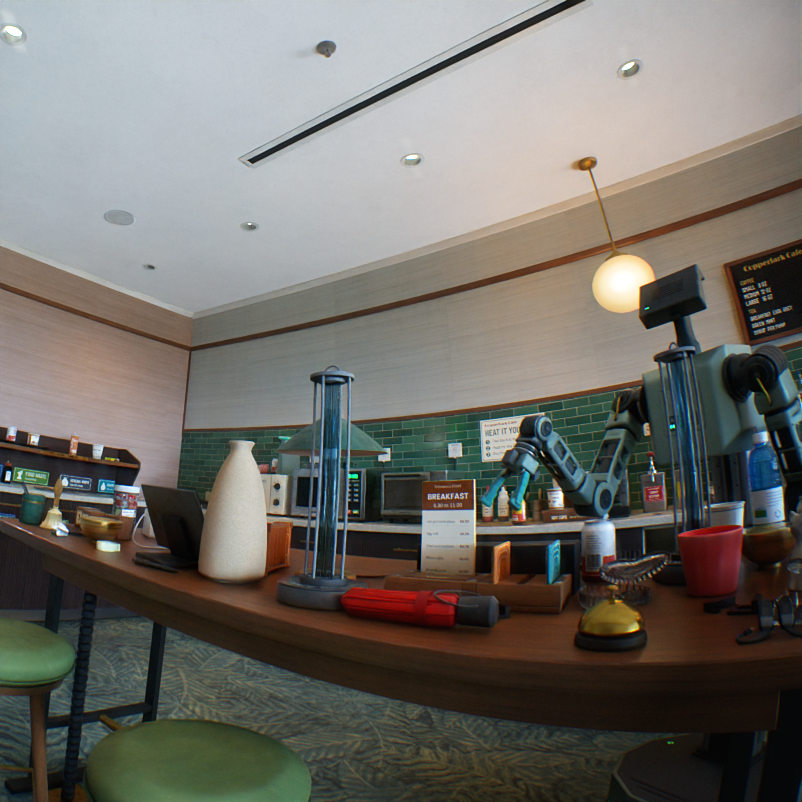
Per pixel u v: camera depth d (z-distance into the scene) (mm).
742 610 301
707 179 1966
